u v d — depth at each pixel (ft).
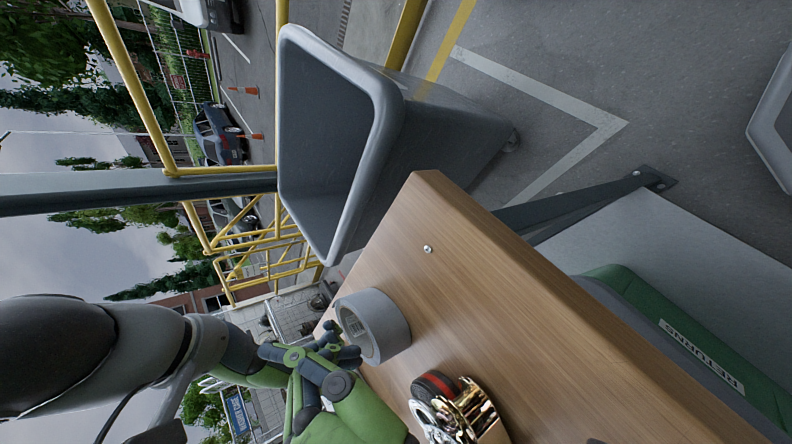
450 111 2.002
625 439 0.471
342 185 4.313
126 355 0.518
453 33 3.414
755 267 1.553
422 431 1.171
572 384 0.521
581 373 0.499
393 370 1.225
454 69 3.558
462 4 3.211
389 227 0.881
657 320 1.616
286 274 9.499
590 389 0.494
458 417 0.661
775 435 1.144
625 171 2.477
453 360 0.818
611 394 0.466
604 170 2.600
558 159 2.891
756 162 1.893
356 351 0.790
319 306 10.412
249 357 0.729
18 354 0.395
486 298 0.633
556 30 2.569
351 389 0.528
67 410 0.455
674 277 1.849
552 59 2.664
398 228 0.840
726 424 0.394
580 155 2.719
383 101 1.438
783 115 1.296
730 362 1.582
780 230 1.899
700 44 1.932
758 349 1.640
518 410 0.660
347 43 11.189
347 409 0.491
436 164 2.430
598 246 2.161
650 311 1.665
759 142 1.382
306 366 0.579
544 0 2.573
